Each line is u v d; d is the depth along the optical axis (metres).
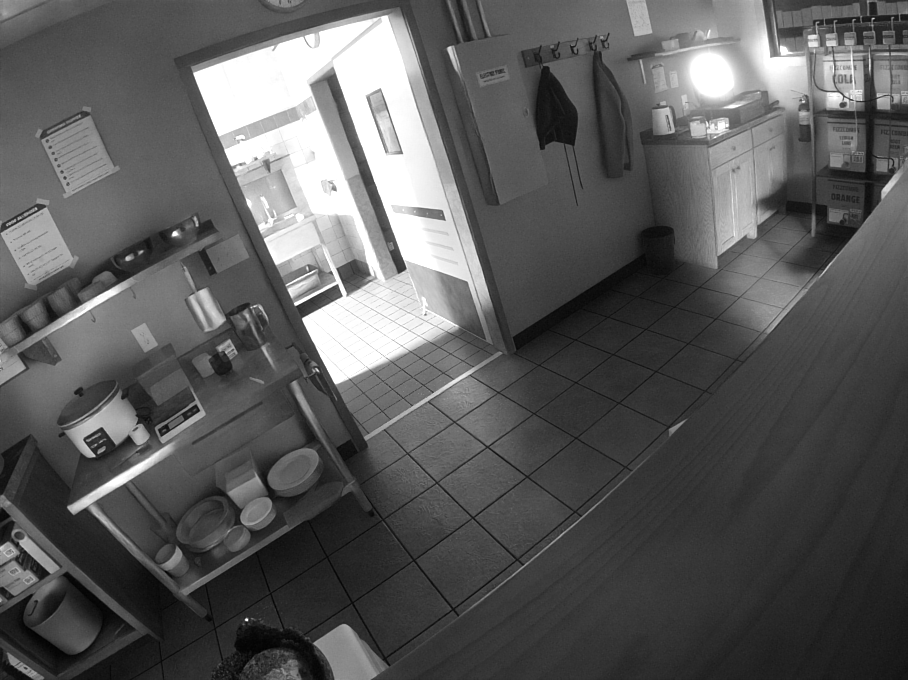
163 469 1.971
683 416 2.096
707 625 0.113
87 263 1.575
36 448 1.589
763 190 3.264
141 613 1.683
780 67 3.038
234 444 1.623
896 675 0.081
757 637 0.105
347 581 1.829
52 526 1.423
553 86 2.497
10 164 1.294
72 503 1.311
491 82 2.225
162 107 1.567
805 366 0.185
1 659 1.384
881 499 0.123
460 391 2.786
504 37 2.181
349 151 4.189
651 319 2.852
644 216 3.333
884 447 0.137
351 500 2.246
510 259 2.764
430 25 2.068
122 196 1.585
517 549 1.765
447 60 2.146
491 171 2.385
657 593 0.127
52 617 1.425
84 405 1.436
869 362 0.172
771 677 0.095
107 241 1.600
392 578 1.793
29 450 1.504
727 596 0.118
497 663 0.123
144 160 1.594
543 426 2.330
